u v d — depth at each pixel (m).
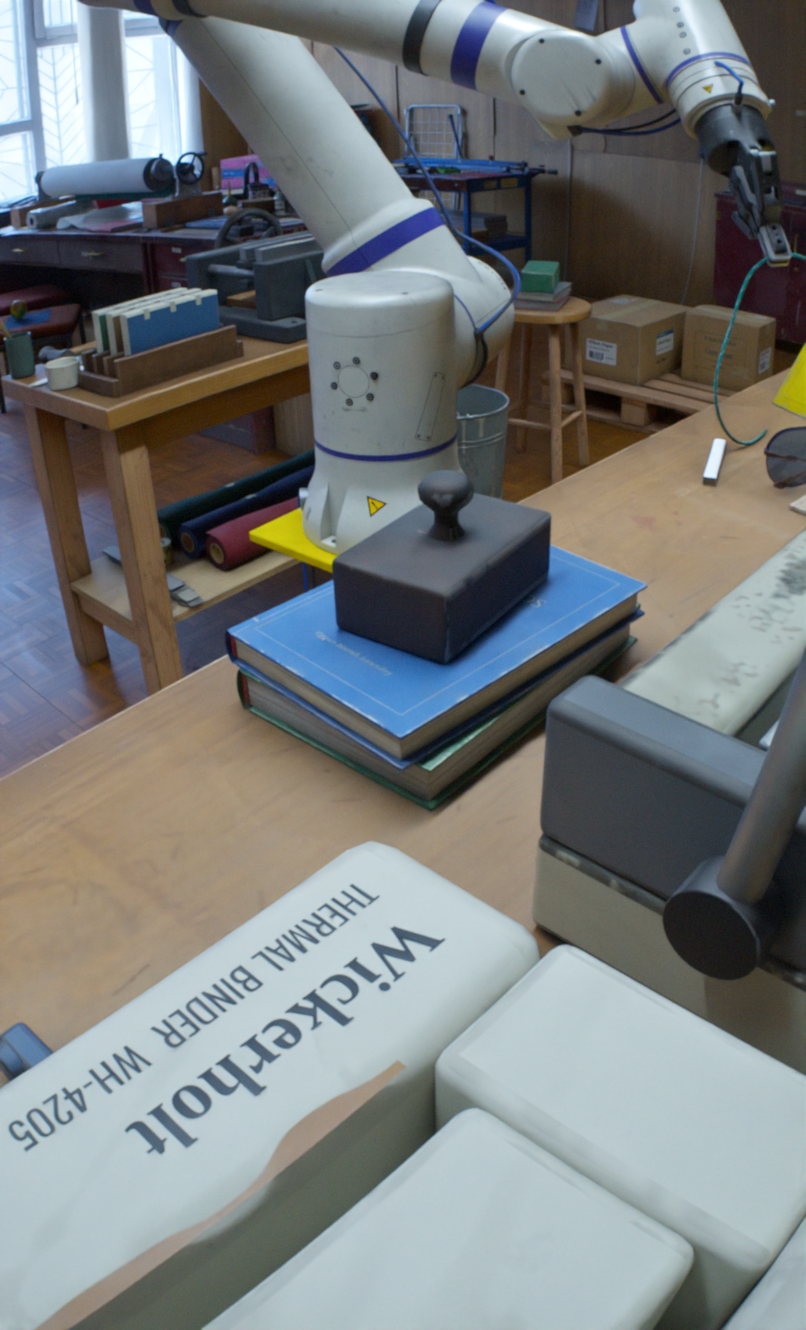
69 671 2.289
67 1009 0.400
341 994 0.241
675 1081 0.212
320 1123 0.208
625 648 0.623
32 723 2.116
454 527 0.552
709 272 4.946
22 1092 0.213
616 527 0.776
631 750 0.344
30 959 0.424
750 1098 0.205
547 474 3.167
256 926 0.262
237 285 2.169
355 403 0.991
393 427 1.001
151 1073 0.220
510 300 1.089
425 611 0.515
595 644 0.577
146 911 0.451
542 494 0.833
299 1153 0.201
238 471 3.288
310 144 1.038
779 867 0.315
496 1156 0.199
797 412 1.011
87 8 5.316
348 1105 0.212
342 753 0.543
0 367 4.406
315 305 0.961
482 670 0.523
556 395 2.891
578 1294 0.168
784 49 4.007
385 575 0.522
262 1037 0.230
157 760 0.548
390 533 0.562
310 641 0.553
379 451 1.015
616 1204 0.186
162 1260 0.177
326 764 0.541
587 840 0.380
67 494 2.087
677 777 0.333
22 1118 0.206
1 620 2.512
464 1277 0.174
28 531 2.983
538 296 2.758
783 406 1.028
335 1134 0.211
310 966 0.249
